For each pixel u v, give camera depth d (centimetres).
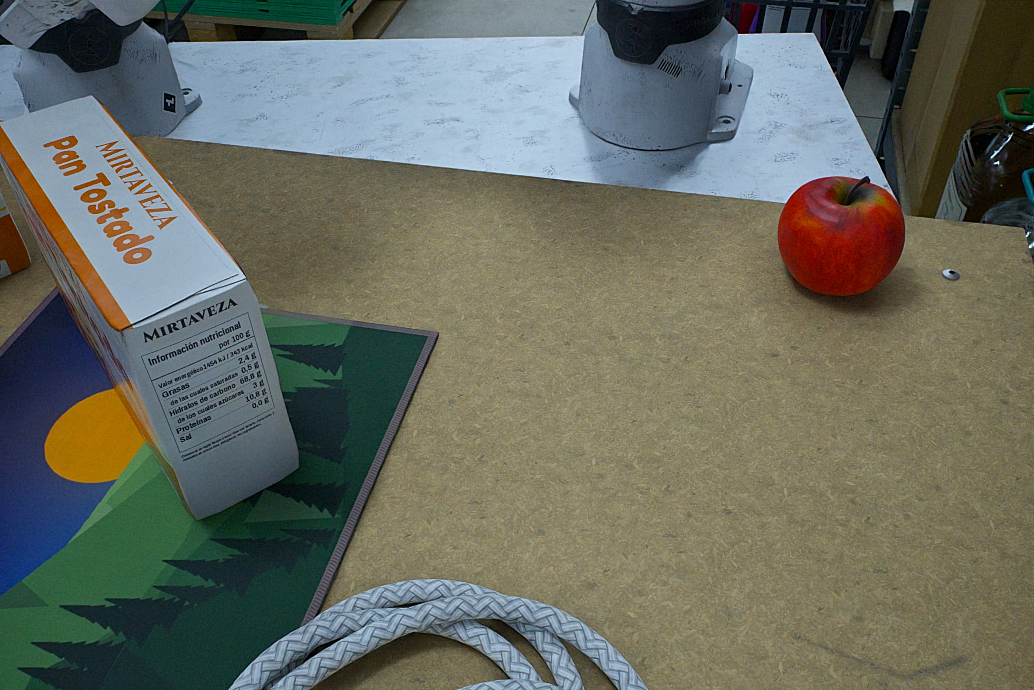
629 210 61.6
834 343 51.9
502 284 56.3
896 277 56.0
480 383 50.2
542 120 100.1
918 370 50.2
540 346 52.2
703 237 59.3
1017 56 134.0
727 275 56.5
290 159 67.1
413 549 42.6
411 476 45.7
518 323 53.7
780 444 46.7
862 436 46.9
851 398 48.8
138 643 39.1
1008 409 48.0
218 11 253.2
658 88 91.9
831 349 51.6
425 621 38.0
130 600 40.6
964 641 38.7
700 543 42.5
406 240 59.7
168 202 41.9
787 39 112.9
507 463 46.1
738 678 37.7
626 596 40.5
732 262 57.4
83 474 45.8
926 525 42.9
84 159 44.7
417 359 51.3
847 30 153.4
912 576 41.0
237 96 105.4
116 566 41.9
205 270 38.2
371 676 38.1
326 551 42.3
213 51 113.8
